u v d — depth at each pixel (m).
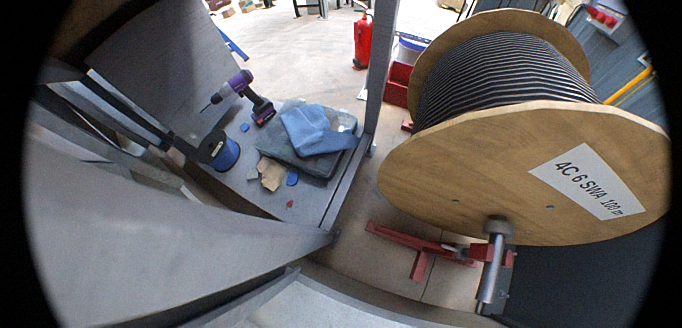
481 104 0.193
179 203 0.066
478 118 0.132
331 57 1.249
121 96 0.451
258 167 0.604
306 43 1.417
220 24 2.651
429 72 0.439
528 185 0.162
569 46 0.133
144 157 0.552
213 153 0.532
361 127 0.682
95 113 0.250
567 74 0.110
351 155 0.629
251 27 1.976
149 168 0.327
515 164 0.150
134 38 0.176
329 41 1.407
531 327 0.263
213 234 0.065
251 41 1.632
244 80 0.493
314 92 1.046
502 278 0.500
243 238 0.090
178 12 0.250
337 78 1.105
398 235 0.558
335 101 0.998
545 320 0.230
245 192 0.579
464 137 0.164
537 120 0.092
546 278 0.318
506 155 0.148
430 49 0.377
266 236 0.121
